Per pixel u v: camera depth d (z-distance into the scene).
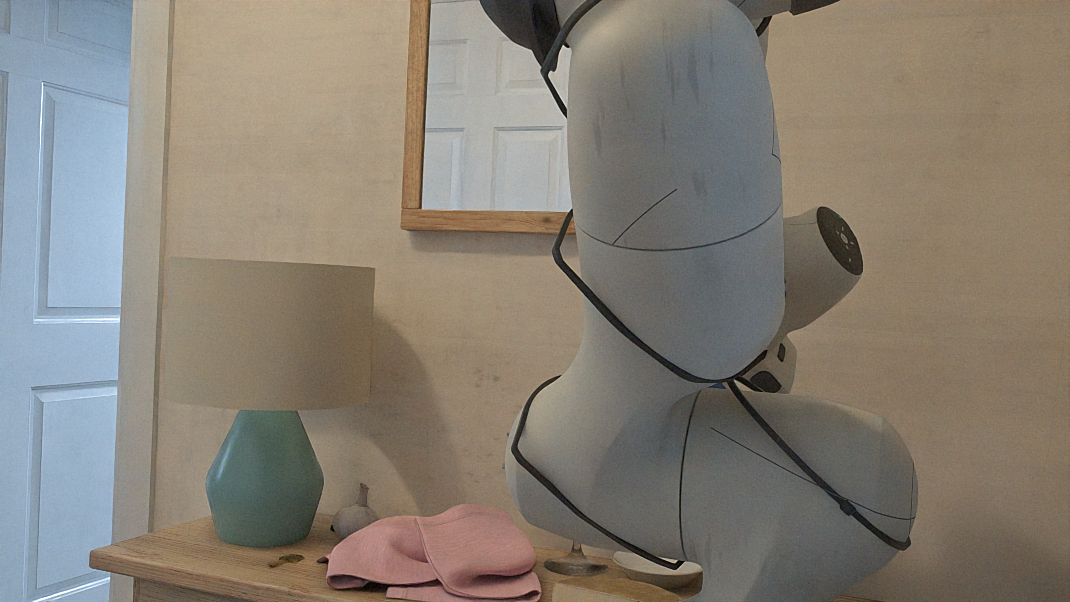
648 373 0.513
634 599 0.944
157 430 1.486
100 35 2.658
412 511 1.318
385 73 1.333
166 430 1.479
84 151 2.630
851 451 0.542
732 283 0.480
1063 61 1.022
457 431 1.292
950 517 1.064
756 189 0.464
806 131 1.122
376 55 1.339
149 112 1.470
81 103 2.618
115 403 2.772
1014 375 1.040
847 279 0.836
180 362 1.122
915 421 1.077
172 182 1.474
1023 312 1.037
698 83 0.433
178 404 1.470
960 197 1.060
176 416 1.472
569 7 0.485
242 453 1.167
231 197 1.432
